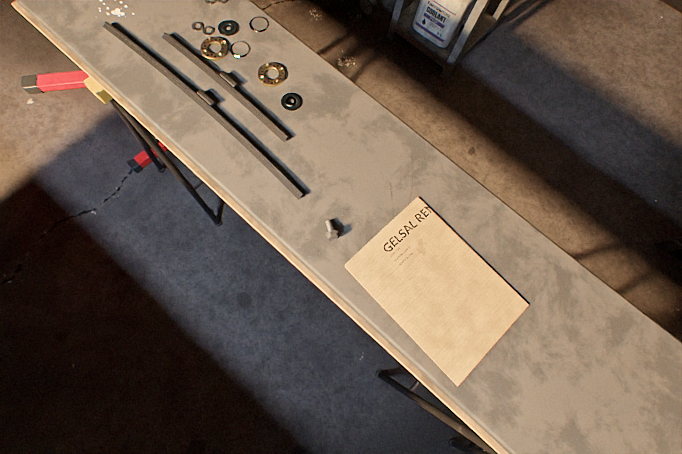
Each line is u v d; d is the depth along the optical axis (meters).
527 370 0.677
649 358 0.696
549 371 0.679
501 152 1.658
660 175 1.671
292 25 1.788
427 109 1.699
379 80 1.728
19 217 1.452
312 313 1.414
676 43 1.889
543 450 0.642
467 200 0.765
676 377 0.690
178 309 1.389
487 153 1.652
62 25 0.827
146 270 1.423
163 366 1.331
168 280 1.417
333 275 0.706
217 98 0.799
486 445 0.765
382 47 1.782
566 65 1.815
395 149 0.789
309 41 1.767
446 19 1.541
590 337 0.701
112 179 1.517
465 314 0.695
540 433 0.649
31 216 1.456
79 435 1.257
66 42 0.817
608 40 1.873
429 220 0.743
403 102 1.702
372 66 1.748
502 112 1.718
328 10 1.827
